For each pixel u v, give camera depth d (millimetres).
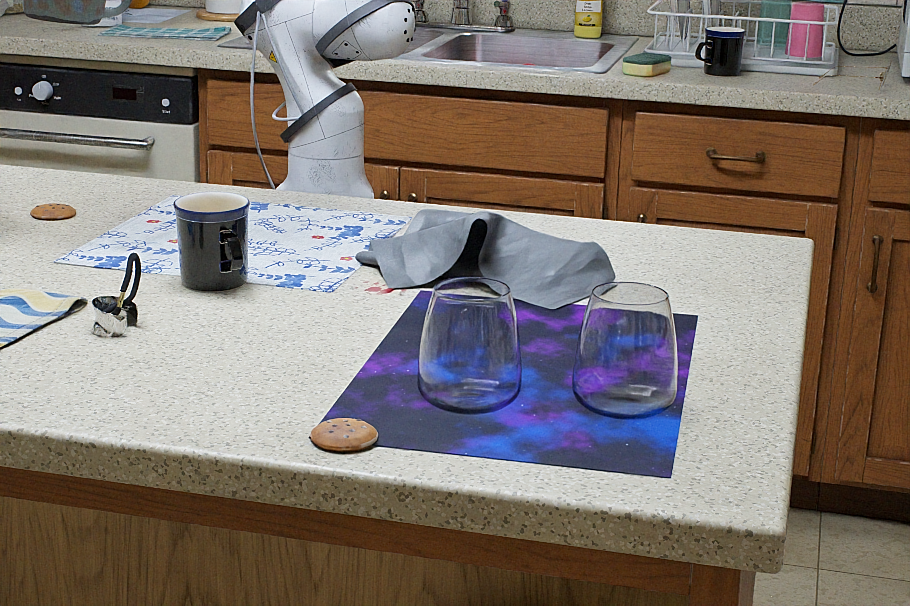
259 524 1259
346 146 2197
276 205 1973
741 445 1273
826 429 3143
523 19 3613
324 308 1584
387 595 1482
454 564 1454
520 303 1617
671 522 1144
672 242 1867
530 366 1435
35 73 3315
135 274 1516
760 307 1631
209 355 1440
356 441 1235
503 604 1453
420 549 1229
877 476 3122
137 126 3297
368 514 1205
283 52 2160
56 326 1506
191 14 3693
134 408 1310
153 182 2078
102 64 3277
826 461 3160
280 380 1384
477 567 1449
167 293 1616
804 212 3000
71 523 1548
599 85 2995
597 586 1423
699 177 3030
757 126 2973
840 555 3082
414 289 1655
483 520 1181
